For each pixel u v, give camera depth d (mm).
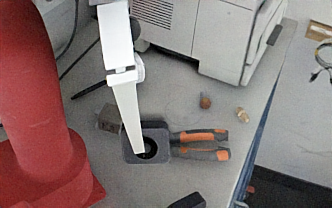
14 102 327
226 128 713
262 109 787
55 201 415
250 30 727
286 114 1470
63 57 692
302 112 1455
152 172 577
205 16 719
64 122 414
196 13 717
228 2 697
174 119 684
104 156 561
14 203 373
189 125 686
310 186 1682
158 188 558
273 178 1680
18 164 407
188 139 641
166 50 815
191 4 707
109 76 342
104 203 496
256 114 770
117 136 603
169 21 734
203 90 772
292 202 1651
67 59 693
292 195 1681
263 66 902
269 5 744
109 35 332
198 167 621
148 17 734
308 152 1573
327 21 1230
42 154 389
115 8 329
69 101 614
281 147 1575
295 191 1705
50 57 351
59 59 683
